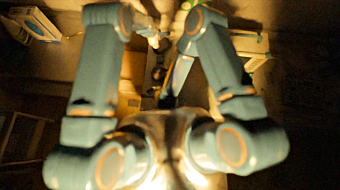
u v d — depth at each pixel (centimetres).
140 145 44.6
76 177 28.7
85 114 32.0
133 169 39.4
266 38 90.4
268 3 91.0
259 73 108.2
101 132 32.6
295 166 178.5
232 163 34.9
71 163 29.7
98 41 36.5
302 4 89.7
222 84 39.0
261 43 89.3
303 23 102.3
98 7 37.9
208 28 42.6
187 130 51.0
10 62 100.3
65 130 32.4
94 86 33.6
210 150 41.3
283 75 108.6
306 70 110.5
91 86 33.7
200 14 43.7
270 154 32.6
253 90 37.0
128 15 42.3
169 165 36.7
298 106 99.5
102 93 33.5
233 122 34.7
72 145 32.3
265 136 32.7
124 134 44.5
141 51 150.3
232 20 105.1
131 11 48.0
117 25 37.8
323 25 102.4
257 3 91.6
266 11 96.2
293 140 186.5
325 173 177.9
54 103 185.9
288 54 113.4
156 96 71.1
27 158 145.7
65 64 103.7
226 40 42.9
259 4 92.1
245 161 32.1
